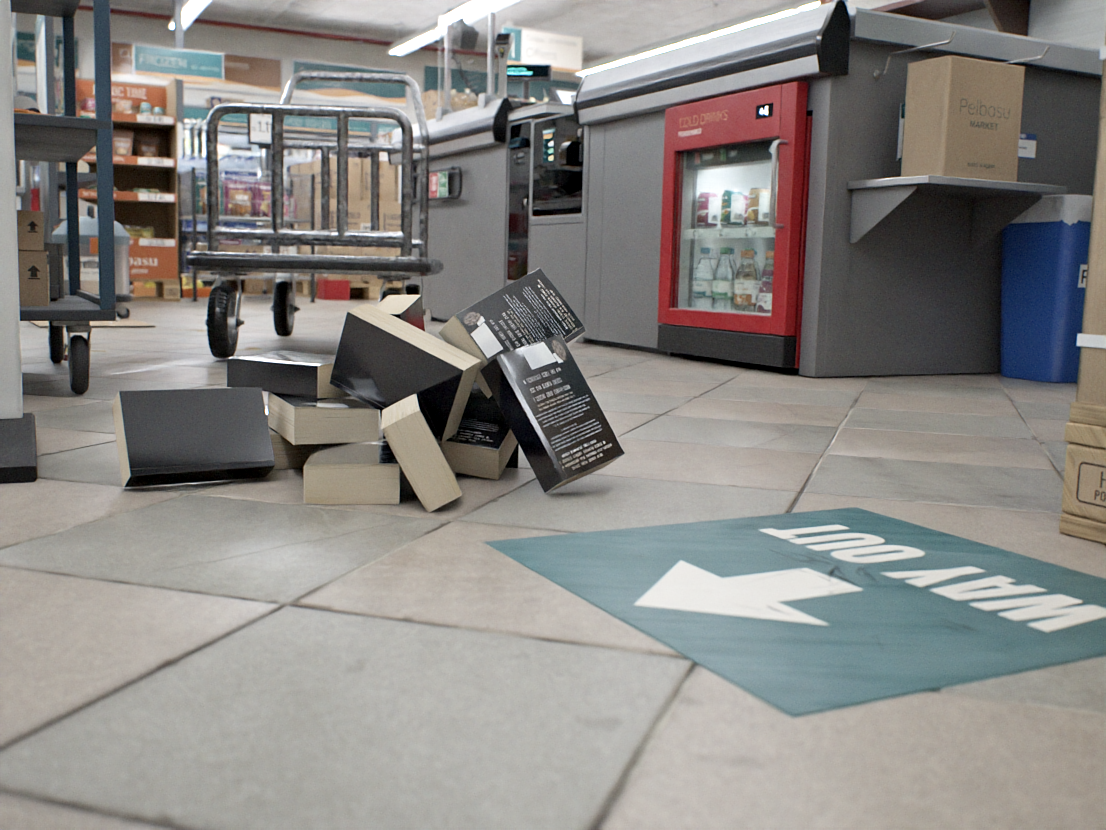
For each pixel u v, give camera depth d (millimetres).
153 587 940
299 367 1475
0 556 1016
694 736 663
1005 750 654
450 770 609
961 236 3174
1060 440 1948
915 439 1913
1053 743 665
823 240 2954
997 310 3275
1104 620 908
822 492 1421
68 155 2669
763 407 2316
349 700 704
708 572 1024
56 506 1226
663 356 3662
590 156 4045
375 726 665
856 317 3037
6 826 536
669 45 12958
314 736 648
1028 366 3111
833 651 816
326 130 13640
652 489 1411
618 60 13991
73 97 2848
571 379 1404
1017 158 2927
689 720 686
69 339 2177
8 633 809
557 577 994
